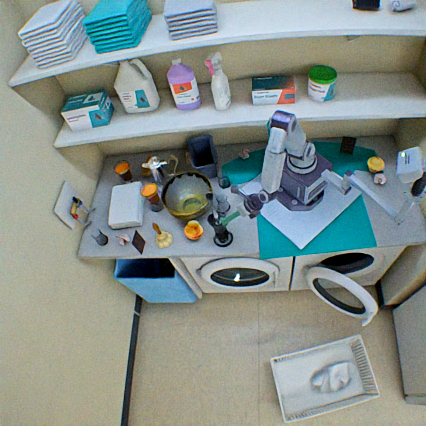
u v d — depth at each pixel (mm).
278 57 1275
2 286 990
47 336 1196
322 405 1663
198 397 1810
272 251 1342
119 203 1543
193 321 2105
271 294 2130
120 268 1856
